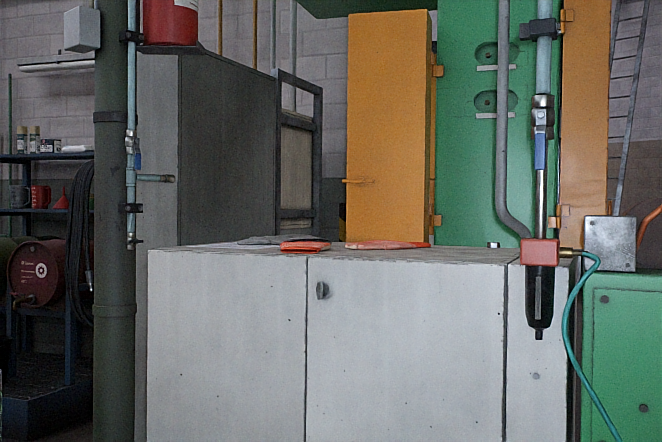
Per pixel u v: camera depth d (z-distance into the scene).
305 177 3.641
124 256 1.953
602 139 1.995
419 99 2.006
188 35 1.932
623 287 1.267
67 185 4.624
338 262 1.471
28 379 4.029
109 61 1.926
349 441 1.468
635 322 1.254
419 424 1.408
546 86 1.245
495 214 2.092
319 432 1.494
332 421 1.482
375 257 1.464
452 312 1.378
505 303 1.358
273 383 1.536
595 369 1.282
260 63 4.052
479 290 1.357
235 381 1.573
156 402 1.658
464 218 2.120
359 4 3.241
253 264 1.551
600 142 1.996
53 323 4.688
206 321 1.600
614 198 9.131
